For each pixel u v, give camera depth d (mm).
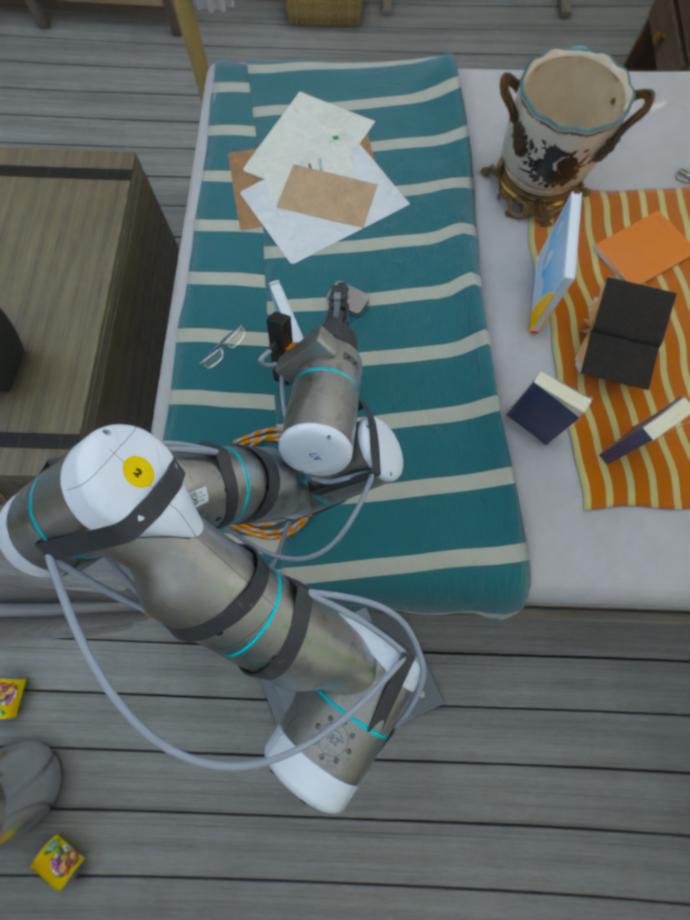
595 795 1422
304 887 1361
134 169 1507
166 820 1406
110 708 1486
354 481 723
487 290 1247
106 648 1534
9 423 1262
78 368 1305
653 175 1349
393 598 1054
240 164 1355
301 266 1261
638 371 1106
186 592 466
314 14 2244
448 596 1050
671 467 1114
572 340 1204
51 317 1348
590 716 1479
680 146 1376
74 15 2306
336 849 1385
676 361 1189
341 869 1373
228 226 1298
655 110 1414
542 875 1369
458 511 1084
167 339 1222
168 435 1136
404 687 611
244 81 1443
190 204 1331
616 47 2252
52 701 1492
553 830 1398
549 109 1253
